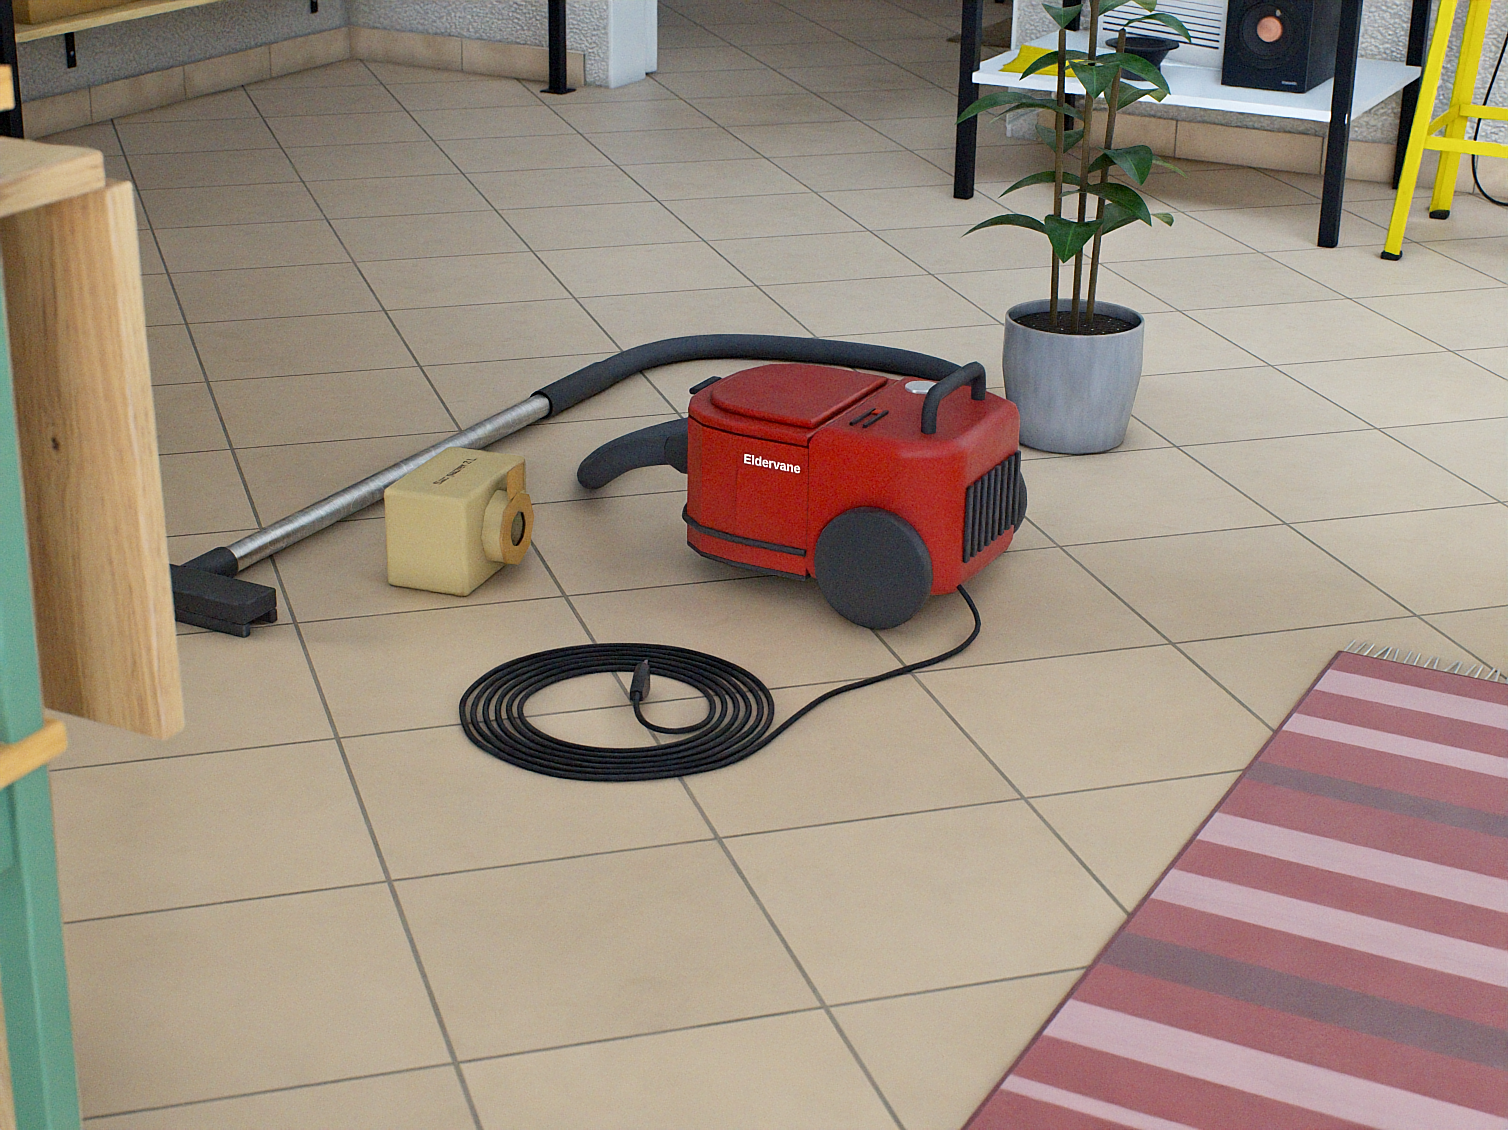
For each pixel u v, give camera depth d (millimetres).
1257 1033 2046
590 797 2430
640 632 2808
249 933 2179
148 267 4216
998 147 5204
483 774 2472
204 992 2088
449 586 2892
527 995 2092
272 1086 1961
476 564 2901
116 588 1745
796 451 2824
